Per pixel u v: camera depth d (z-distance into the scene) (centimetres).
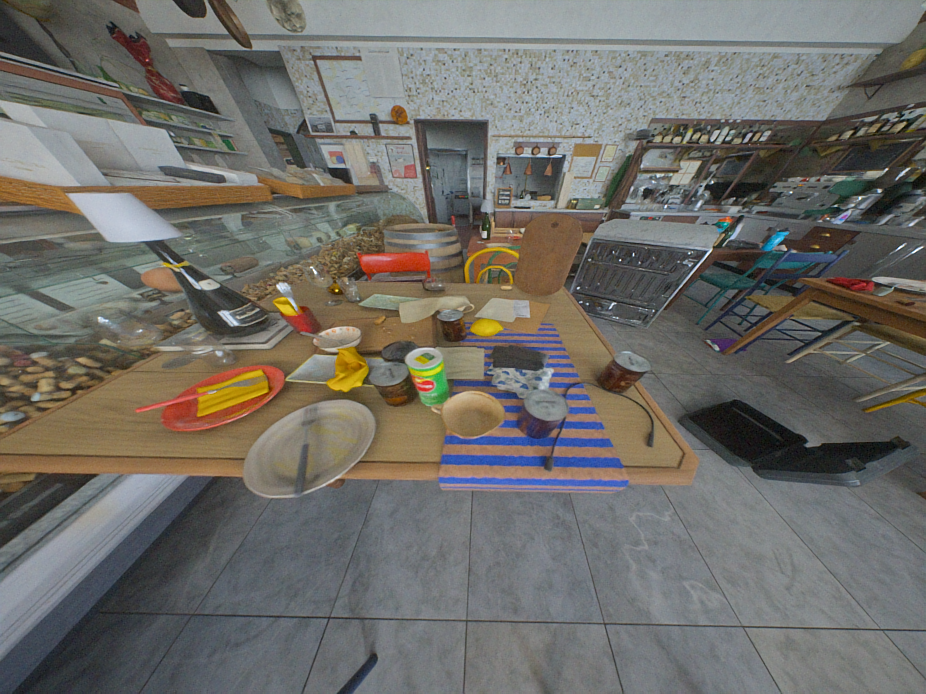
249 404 50.5
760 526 86.2
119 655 61.0
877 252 216.5
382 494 93.4
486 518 87.2
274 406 50.9
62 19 193.6
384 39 249.7
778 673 60.1
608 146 317.9
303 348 68.7
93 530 56.9
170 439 44.1
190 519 85.7
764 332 157.8
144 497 65.4
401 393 47.4
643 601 70.2
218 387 53.6
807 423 124.5
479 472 39.5
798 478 84.4
